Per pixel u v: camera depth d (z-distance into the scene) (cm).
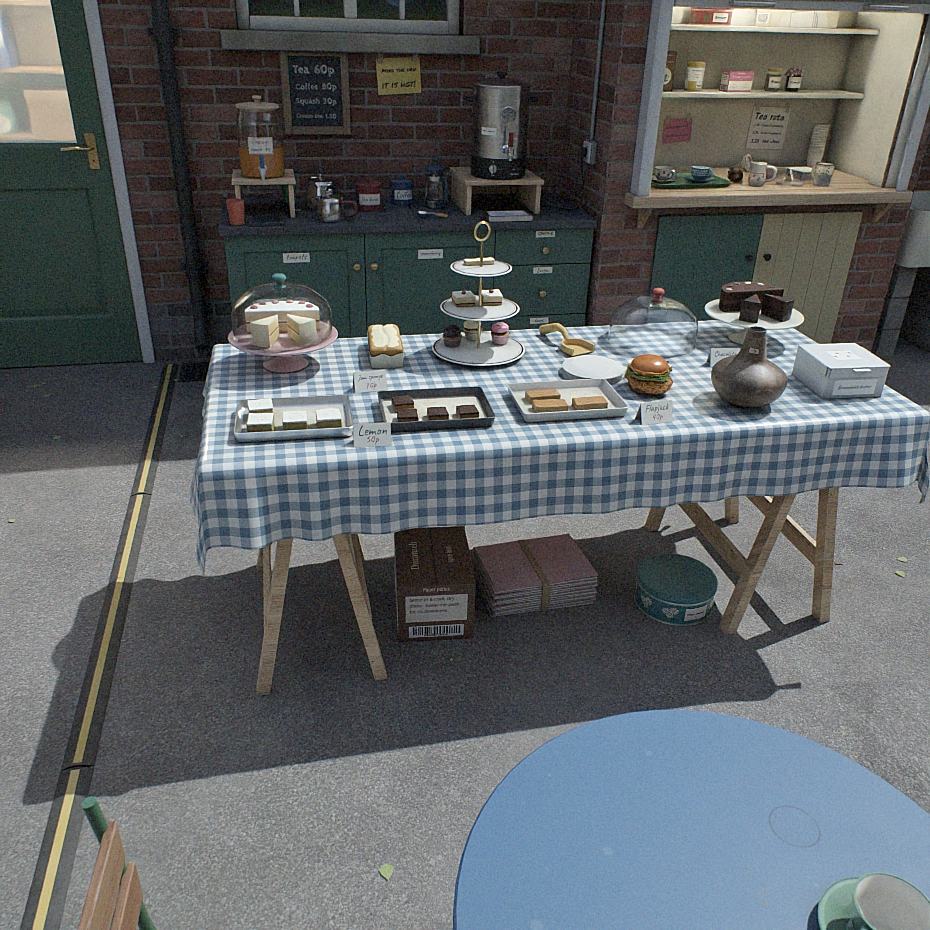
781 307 250.9
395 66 388.1
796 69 411.1
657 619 258.5
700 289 403.8
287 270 364.4
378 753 210.1
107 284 406.2
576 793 112.8
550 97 409.6
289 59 376.2
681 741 121.3
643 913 98.2
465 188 377.2
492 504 200.3
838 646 250.7
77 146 376.4
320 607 259.7
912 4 354.7
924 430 220.8
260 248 356.9
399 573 242.5
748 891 101.0
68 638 244.2
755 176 392.9
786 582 278.0
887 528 309.1
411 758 209.0
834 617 262.6
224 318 425.8
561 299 397.3
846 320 432.3
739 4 333.9
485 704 225.8
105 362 423.4
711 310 260.2
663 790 113.6
